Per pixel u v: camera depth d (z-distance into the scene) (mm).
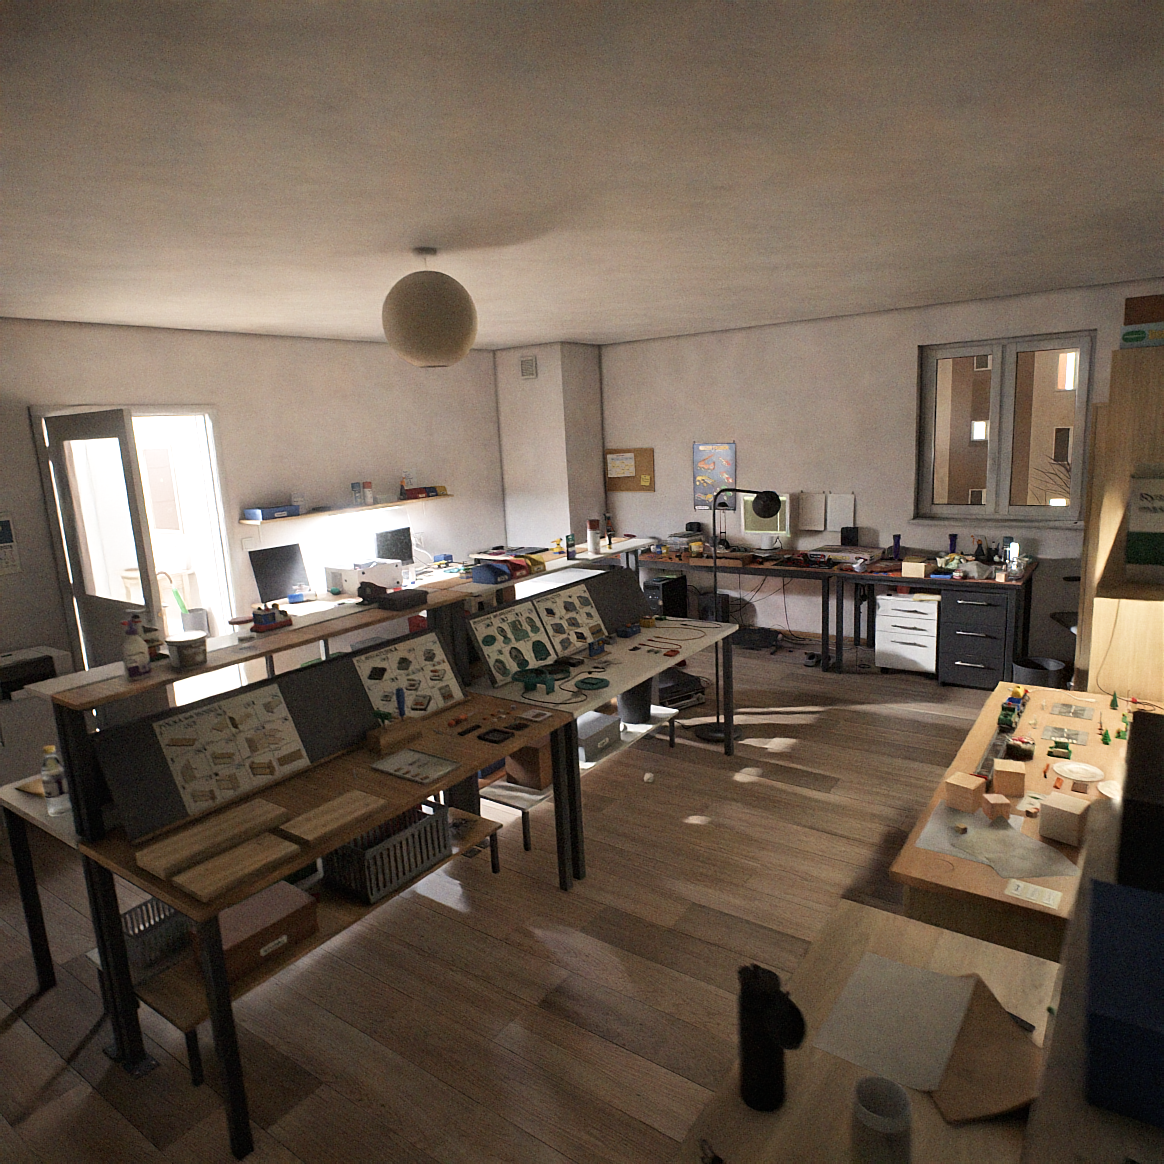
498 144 2043
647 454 7242
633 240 3198
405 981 2726
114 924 2332
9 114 1712
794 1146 1193
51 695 2190
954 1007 1440
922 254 3801
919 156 2316
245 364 5350
